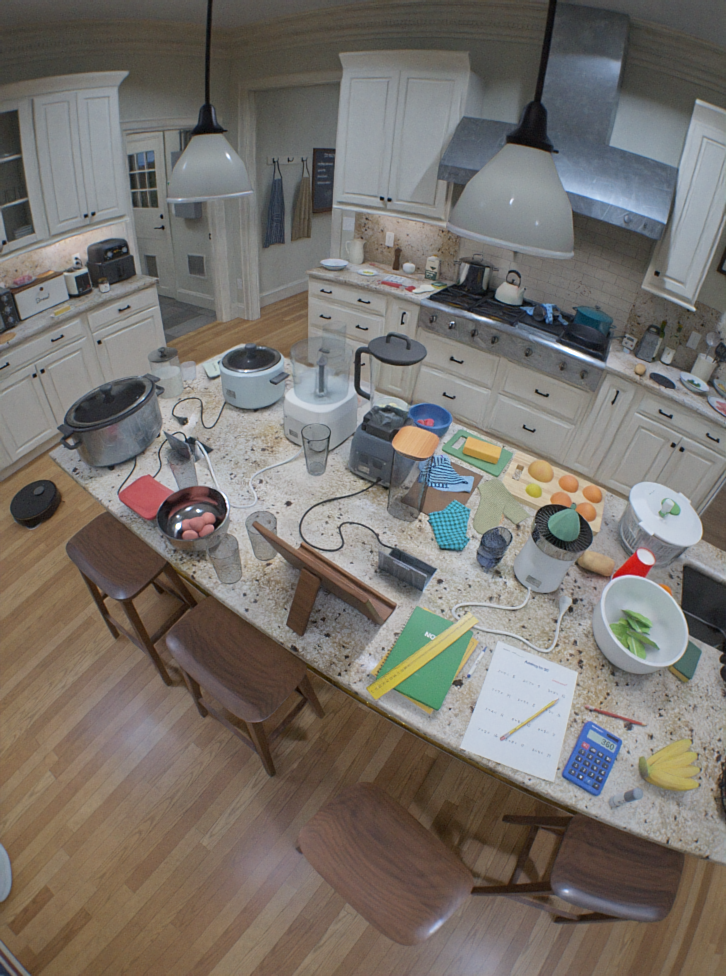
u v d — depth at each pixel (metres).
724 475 2.135
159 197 3.971
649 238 2.098
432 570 1.129
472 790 1.457
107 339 2.661
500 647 0.955
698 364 2.247
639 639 0.937
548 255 0.586
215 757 1.469
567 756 0.767
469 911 1.107
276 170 3.797
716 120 1.245
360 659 0.913
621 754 0.764
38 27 1.117
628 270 2.301
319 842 0.826
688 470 2.272
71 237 2.447
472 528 1.222
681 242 1.788
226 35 2.249
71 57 1.538
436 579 1.085
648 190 1.634
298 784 1.435
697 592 1.237
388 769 1.509
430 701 0.825
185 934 0.950
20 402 2.252
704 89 1.307
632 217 1.699
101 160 2.069
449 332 2.641
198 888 1.090
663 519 1.067
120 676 1.644
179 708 1.591
